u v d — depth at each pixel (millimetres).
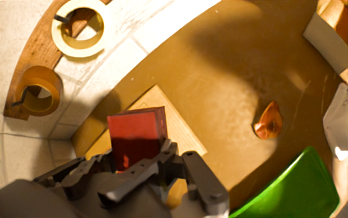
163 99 358
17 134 284
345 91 184
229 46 336
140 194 60
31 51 172
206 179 64
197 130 328
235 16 343
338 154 178
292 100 259
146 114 120
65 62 270
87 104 433
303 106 246
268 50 296
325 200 167
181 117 334
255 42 312
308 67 249
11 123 242
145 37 364
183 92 357
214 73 338
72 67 295
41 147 360
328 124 204
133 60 411
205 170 73
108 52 334
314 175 202
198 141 310
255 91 296
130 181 61
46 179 69
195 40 373
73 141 486
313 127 228
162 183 86
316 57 240
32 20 141
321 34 192
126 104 414
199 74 351
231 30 341
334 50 177
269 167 255
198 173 71
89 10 199
